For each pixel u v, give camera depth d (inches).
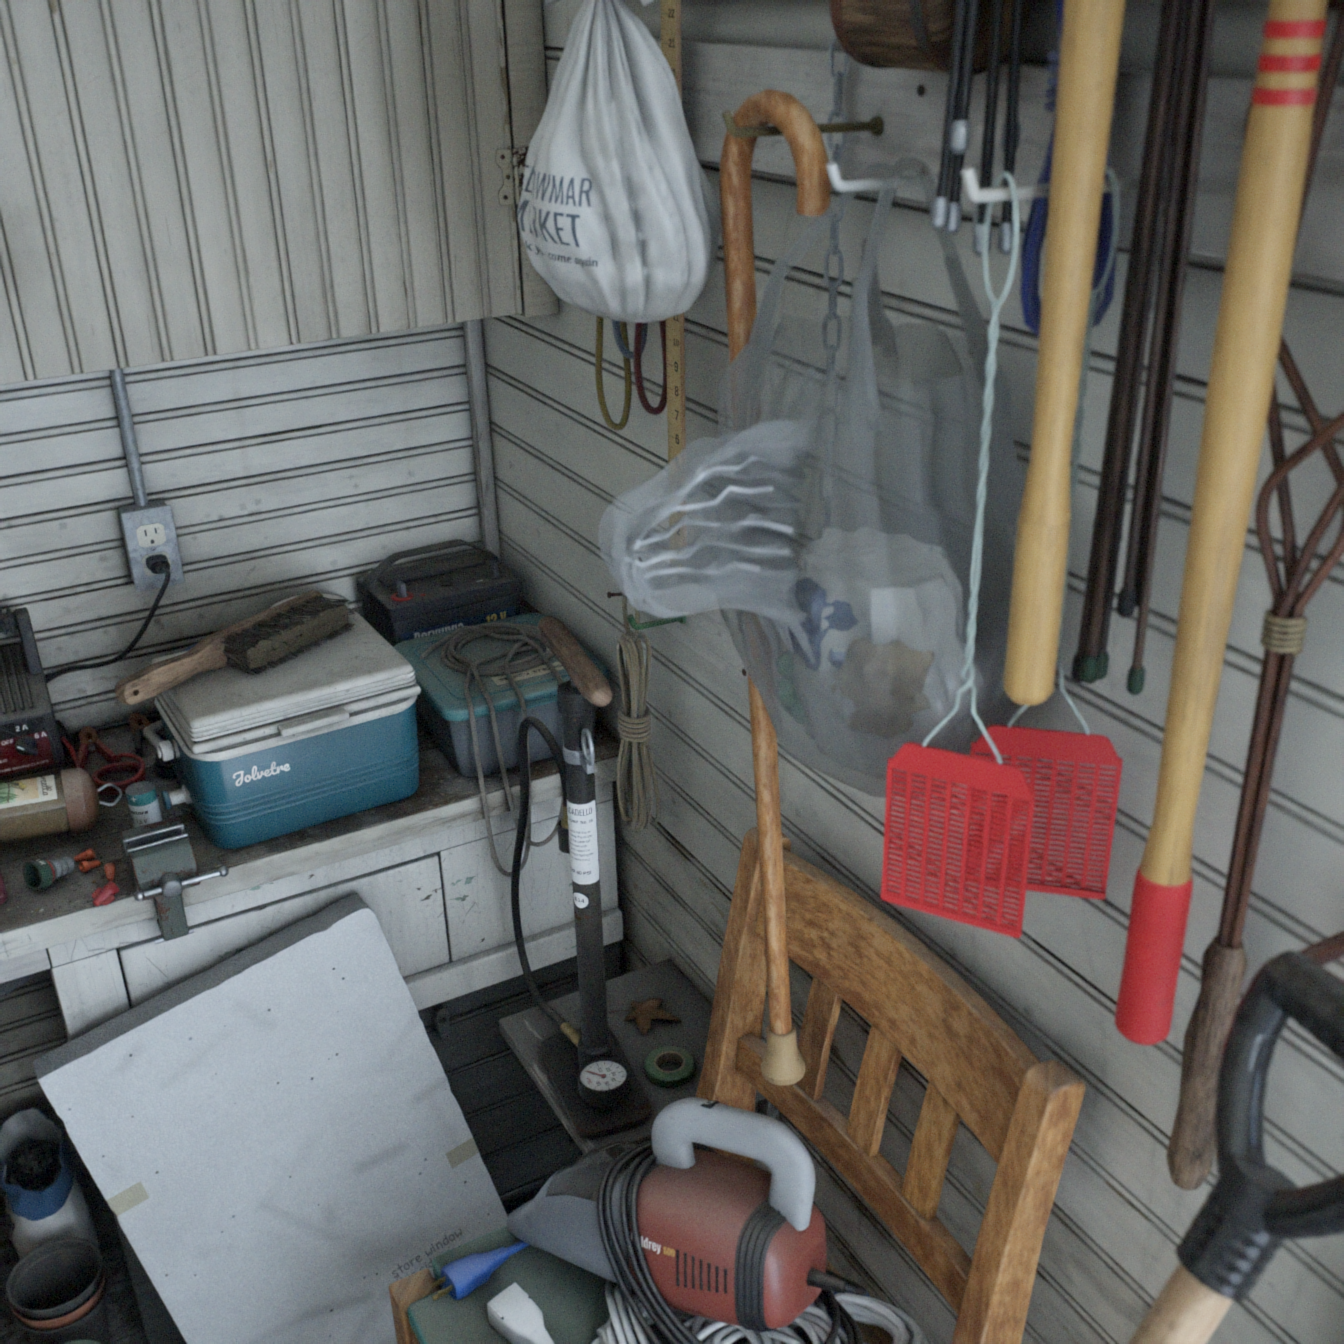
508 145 64.66
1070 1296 50.65
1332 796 35.65
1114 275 36.17
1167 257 33.20
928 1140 51.43
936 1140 51.07
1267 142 28.05
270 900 68.10
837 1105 62.72
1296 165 28.15
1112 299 36.45
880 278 46.73
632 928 79.26
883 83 43.14
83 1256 75.62
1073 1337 50.97
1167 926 35.86
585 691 54.85
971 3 34.14
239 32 57.66
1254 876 38.51
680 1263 51.63
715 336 56.73
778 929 53.42
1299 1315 40.85
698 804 68.30
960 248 43.01
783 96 40.99
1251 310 29.34
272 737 64.67
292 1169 68.53
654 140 44.20
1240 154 32.81
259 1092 66.99
